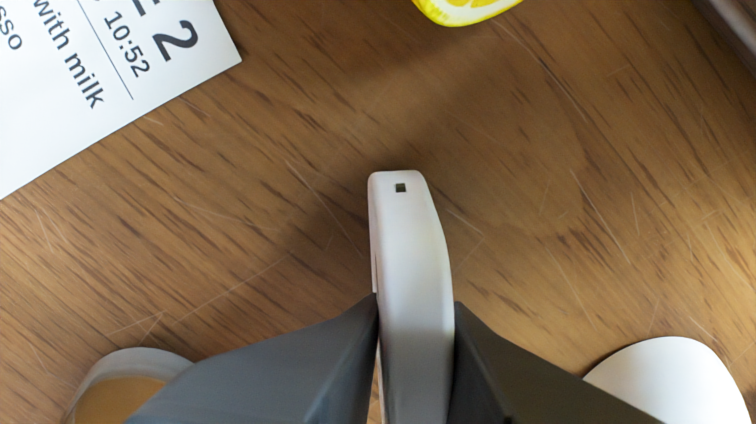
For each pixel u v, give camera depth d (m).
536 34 0.160
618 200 0.177
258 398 0.077
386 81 0.162
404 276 0.120
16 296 0.178
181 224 0.173
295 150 0.167
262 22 0.155
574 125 0.169
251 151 0.167
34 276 0.176
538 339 0.192
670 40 0.162
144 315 0.182
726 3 0.141
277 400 0.077
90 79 0.157
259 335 0.187
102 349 0.186
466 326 0.125
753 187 0.179
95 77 0.157
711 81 0.166
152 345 0.186
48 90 0.157
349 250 0.178
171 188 0.169
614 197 0.177
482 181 0.173
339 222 0.175
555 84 0.165
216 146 0.166
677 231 0.182
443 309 0.118
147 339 0.185
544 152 0.171
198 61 0.157
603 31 0.160
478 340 0.114
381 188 0.145
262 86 0.161
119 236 0.173
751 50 0.148
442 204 0.175
